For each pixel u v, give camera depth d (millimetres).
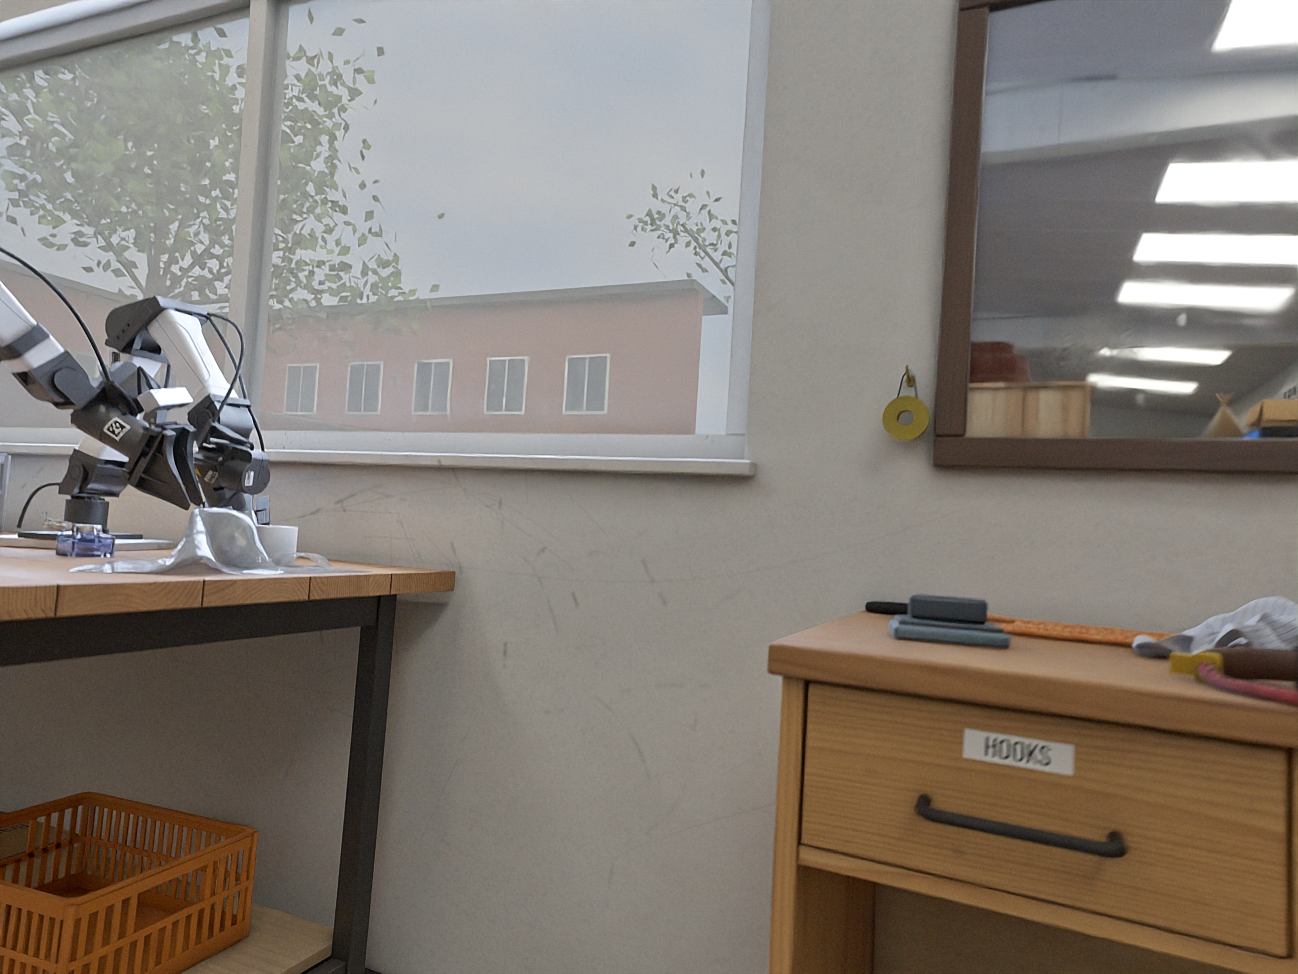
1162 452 1011
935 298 1154
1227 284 1007
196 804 1675
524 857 1361
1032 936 1039
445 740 1441
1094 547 1054
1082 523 1061
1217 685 612
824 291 1219
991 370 1107
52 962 1115
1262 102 1008
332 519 1584
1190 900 594
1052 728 635
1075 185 1082
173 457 1317
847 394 1195
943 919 1081
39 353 1198
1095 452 1040
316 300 8906
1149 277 1040
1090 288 1066
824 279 1221
